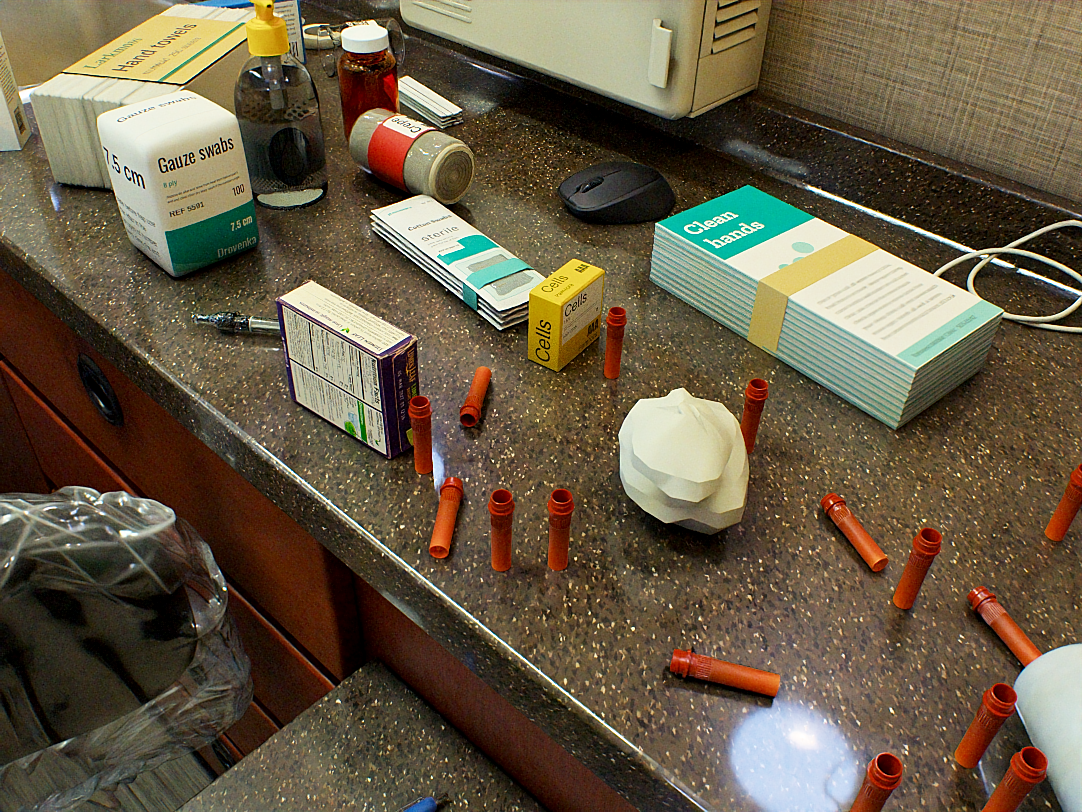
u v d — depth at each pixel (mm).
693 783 391
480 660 461
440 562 479
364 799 563
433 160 730
